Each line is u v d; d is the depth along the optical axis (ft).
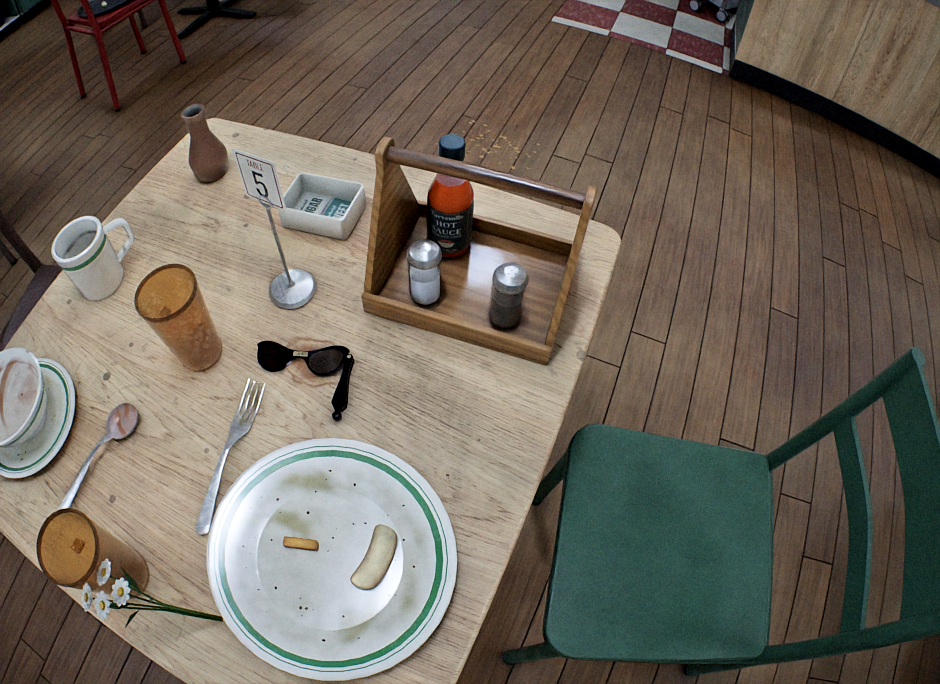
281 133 2.950
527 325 2.285
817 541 4.173
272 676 1.549
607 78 7.698
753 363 5.150
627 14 9.089
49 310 2.271
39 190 6.247
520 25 8.503
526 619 3.885
